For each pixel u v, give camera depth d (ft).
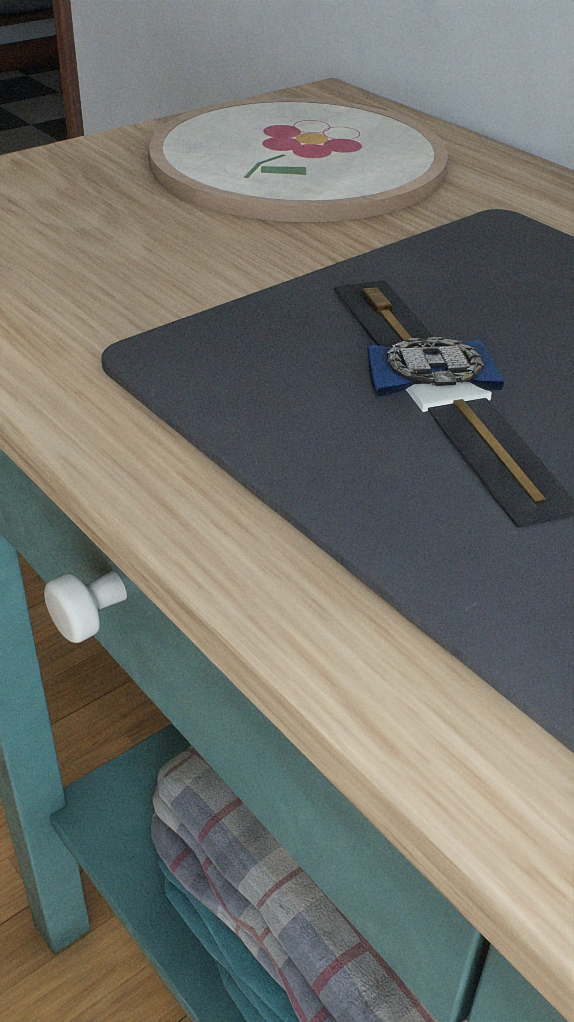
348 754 0.916
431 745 0.920
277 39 2.643
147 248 1.698
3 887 3.470
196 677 1.377
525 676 0.967
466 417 1.286
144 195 1.869
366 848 1.170
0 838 3.615
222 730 1.379
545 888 0.814
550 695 0.949
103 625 1.603
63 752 3.908
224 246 1.711
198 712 1.424
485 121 2.220
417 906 1.126
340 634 1.024
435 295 1.561
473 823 0.858
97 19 3.279
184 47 2.972
